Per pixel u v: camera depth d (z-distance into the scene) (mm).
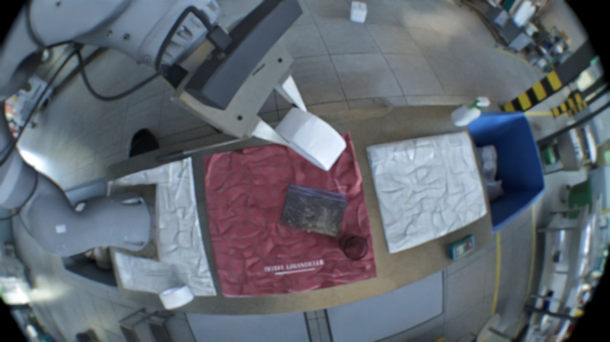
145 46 107
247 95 205
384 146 600
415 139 610
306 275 539
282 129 278
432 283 1233
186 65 156
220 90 119
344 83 1658
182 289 470
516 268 1141
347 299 517
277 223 577
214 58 117
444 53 1784
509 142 927
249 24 119
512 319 919
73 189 683
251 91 207
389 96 1623
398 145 597
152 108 1682
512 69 1816
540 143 1101
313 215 580
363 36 1814
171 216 587
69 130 1747
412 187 581
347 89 1643
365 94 1629
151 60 125
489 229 536
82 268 690
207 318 1219
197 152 636
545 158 1180
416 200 571
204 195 603
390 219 563
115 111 1720
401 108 655
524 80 1776
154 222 565
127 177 622
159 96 1712
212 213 587
